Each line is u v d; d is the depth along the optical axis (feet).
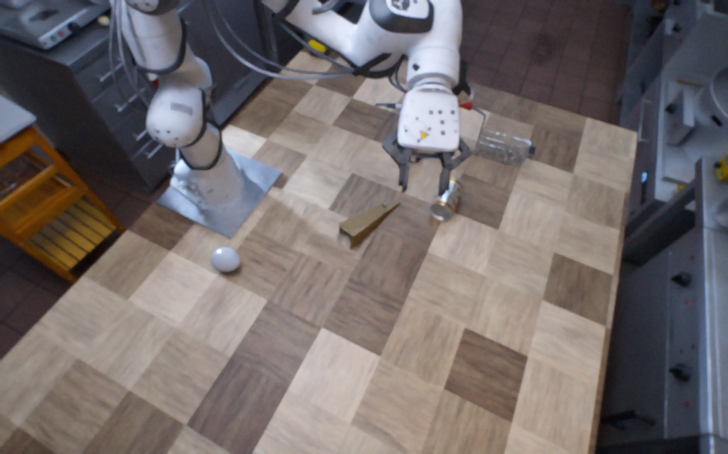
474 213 3.919
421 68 2.125
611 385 4.410
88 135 6.381
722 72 5.314
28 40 4.927
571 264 3.624
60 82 5.362
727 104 4.943
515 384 3.041
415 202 3.980
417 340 3.214
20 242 5.084
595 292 3.475
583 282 3.526
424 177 4.162
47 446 2.758
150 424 2.845
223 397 2.952
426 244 3.713
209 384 3.000
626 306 4.754
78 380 2.999
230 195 3.858
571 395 3.005
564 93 9.245
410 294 3.433
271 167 4.150
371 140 4.445
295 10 2.246
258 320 3.281
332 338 3.210
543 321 3.321
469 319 3.319
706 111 5.157
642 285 4.582
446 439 2.827
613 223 3.883
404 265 3.587
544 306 3.395
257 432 2.829
